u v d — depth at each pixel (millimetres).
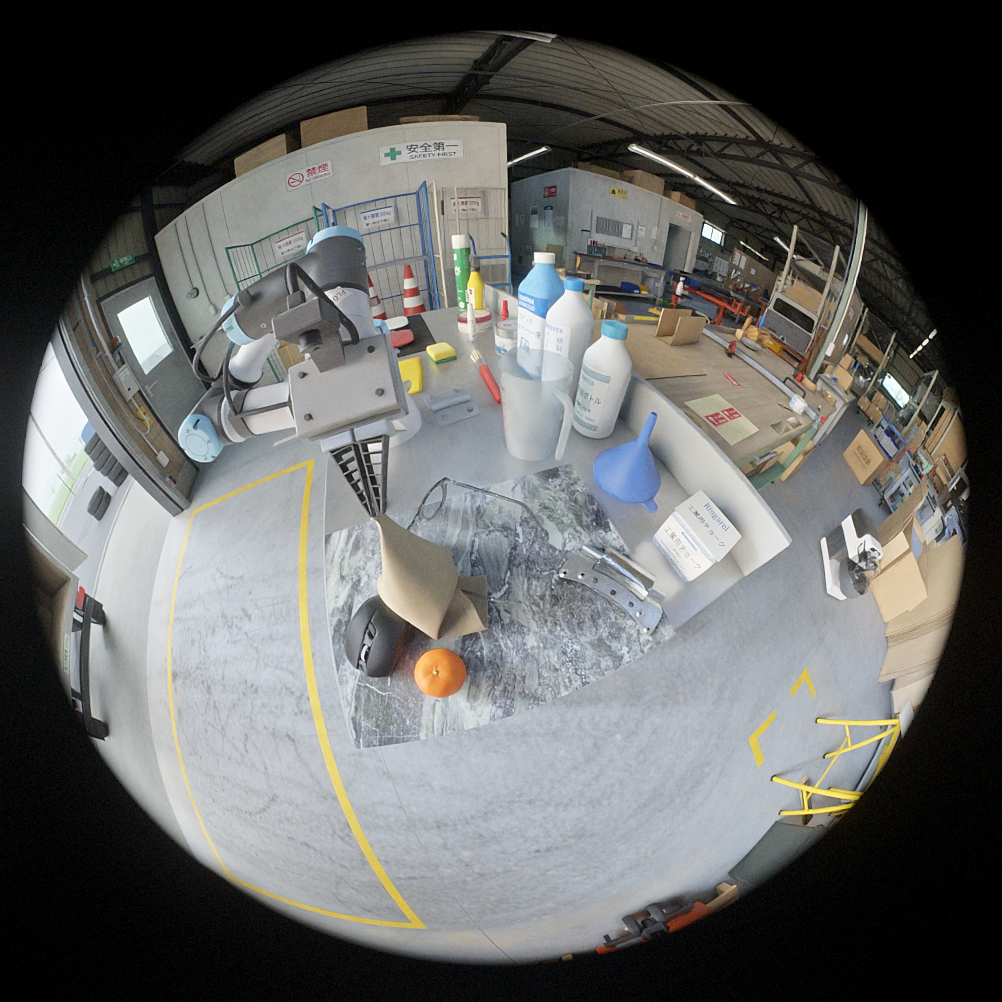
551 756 739
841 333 866
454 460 450
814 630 812
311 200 1160
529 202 3643
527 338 535
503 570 336
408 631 276
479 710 238
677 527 298
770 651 833
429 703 242
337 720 797
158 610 921
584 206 2915
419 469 441
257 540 1311
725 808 397
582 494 402
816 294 2154
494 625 296
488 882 346
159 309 889
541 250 4234
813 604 905
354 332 172
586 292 4400
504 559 345
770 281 4143
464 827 545
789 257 1996
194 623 942
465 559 346
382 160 1087
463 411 521
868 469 1296
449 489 414
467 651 278
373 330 195
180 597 1020
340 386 184
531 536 363
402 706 238
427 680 228
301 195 1066
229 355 189
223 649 895
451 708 239
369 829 490
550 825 542
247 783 474
